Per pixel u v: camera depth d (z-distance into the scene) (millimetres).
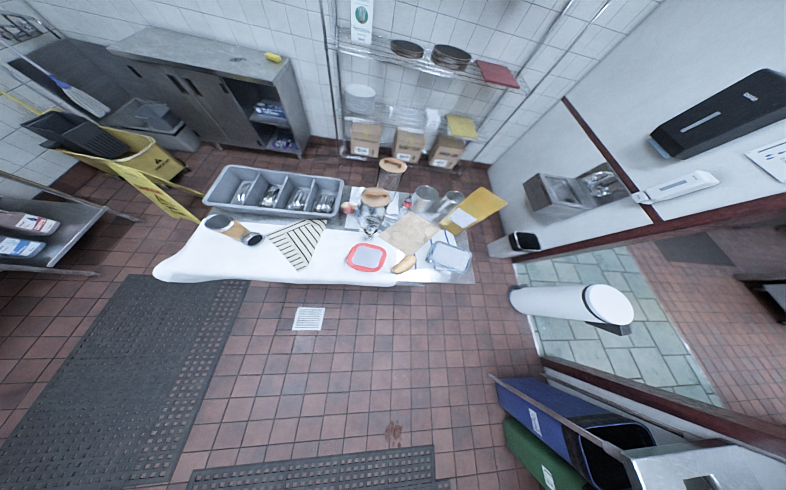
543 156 1830
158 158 1509
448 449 1229
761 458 718
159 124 1817
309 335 1384
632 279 2238
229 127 1681
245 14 1259
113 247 1413
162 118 1767
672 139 969
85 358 1117
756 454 727
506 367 1526
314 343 1366
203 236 733
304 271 738
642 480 655
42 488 894
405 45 1250
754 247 3069
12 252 1013
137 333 1211
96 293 1269
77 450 961
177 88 1368
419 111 1867
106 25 1333
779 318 2390
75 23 1328
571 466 963
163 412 1074
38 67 1275
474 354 1527
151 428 1039
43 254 1099
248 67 1309
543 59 1447
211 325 1299
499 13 1221
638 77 1219
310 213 764
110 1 1220
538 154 1888
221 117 1586
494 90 1673
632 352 1794
